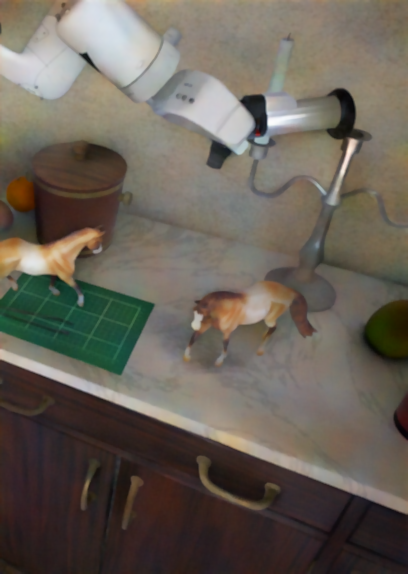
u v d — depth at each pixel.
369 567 0.787
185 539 0.945
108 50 0.614
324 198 0.894
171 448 0.843
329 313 0.954
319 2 0.875
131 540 1.019
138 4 0.996
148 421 0.835
